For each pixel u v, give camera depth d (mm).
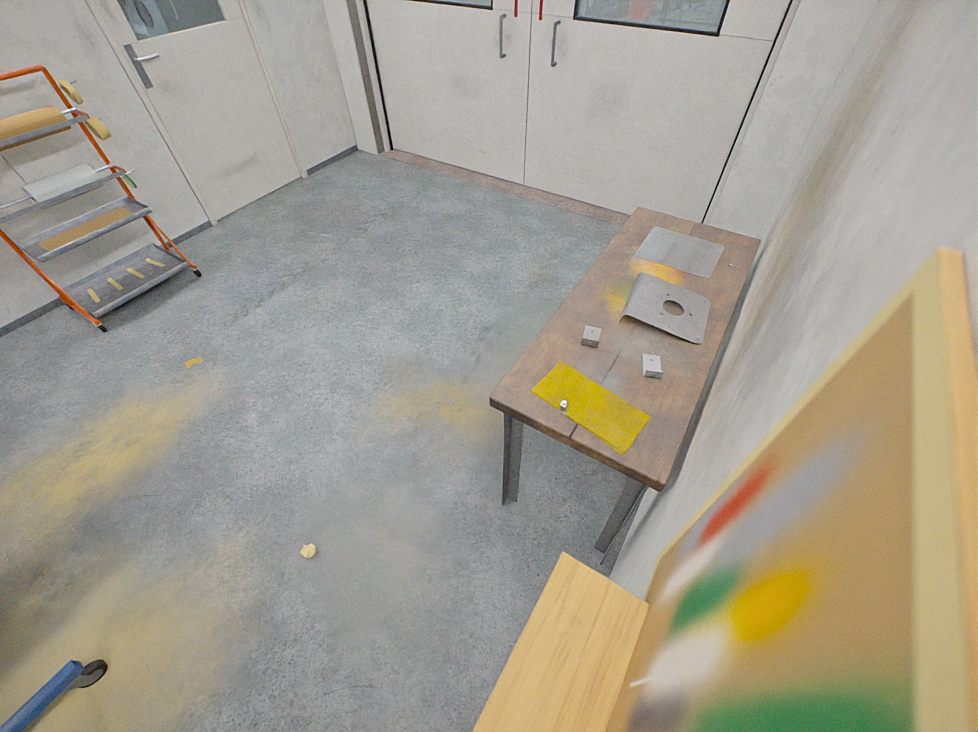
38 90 2258
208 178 3149
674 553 604
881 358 270
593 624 591
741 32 2271
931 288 250
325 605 1570
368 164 3932
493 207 3399
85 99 2420
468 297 2688
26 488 1890
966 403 188
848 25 1937
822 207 814
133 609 1571
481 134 3510
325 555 1685
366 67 3582
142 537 1742
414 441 2016
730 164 2633
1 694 1413
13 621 1552
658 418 1132
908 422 211
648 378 1221
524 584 1606
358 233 3184
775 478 354
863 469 231
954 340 212
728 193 2649
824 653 193
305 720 1358
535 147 3328
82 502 1844
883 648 161
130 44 2503
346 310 2626
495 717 528
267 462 1955
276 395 2206
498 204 3428
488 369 2299
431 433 2043
